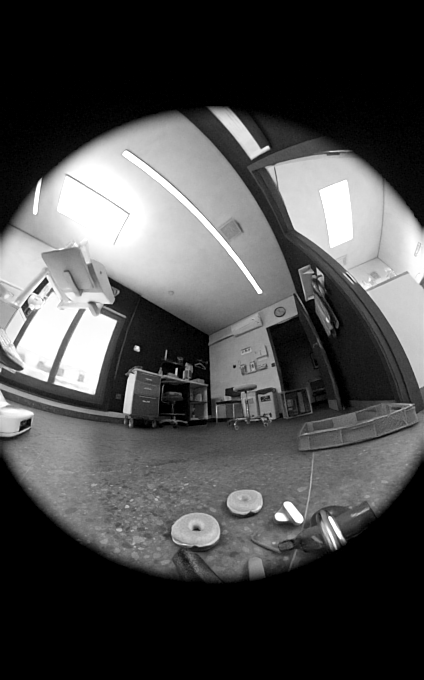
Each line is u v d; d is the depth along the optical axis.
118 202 1.075
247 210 1.417
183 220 1.540
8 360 0.229
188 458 0.579
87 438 0.580
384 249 1.174
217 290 2.887
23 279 0.796
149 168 0.771
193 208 1.380
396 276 0.427
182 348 3.397
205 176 0.980
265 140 0.220
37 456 0.157
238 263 2.278
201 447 0.809
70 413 1.129
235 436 1.147
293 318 2.769
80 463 0.268
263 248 1.985
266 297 3.083
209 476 0.376
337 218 1.188
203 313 3.563
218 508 0.192
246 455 0.584
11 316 0.375
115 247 1.707
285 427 1.201
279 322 2.987
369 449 0.224
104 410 1.529
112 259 1.894
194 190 1.149
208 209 1.415
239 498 0.205
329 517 0.054
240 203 1.327
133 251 1.865
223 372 3.603
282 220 1.074
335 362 1.602
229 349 3.752
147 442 0.842
